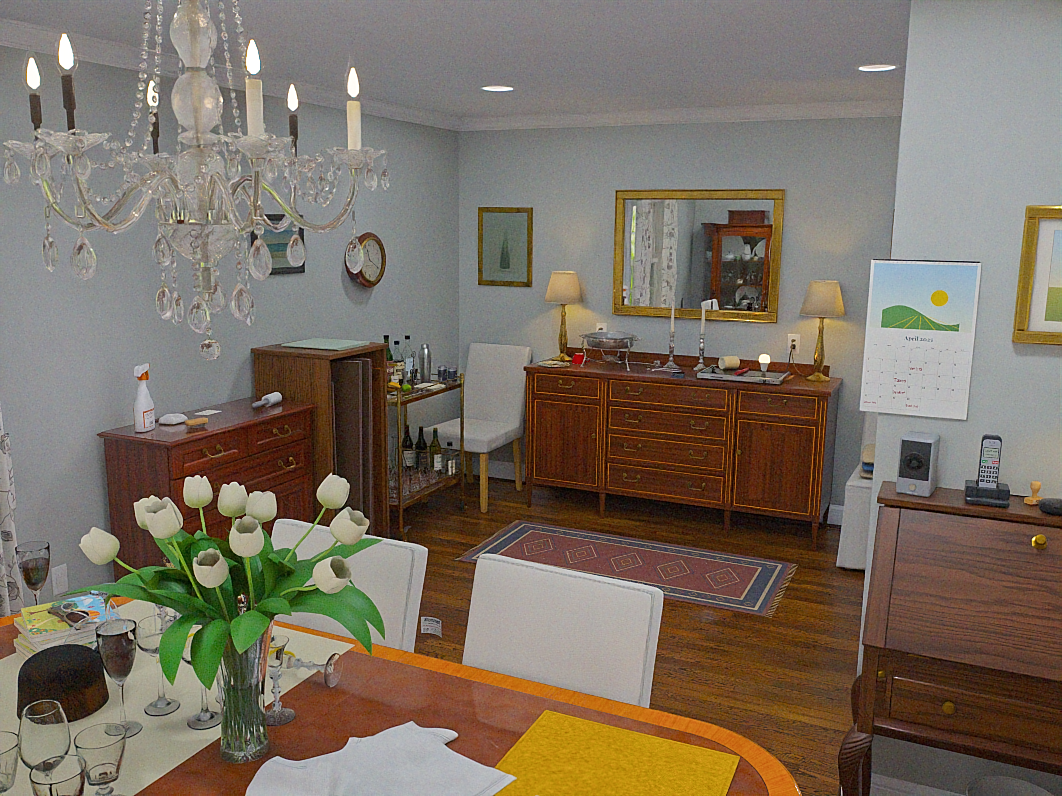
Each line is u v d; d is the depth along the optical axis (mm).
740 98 5055
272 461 4175
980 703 2268
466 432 5816
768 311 5523
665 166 5676
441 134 6036
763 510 5257
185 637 1539
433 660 2195
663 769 1759
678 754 1810
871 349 2633
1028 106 2383
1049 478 2502
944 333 2546
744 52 3709
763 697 3558
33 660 1928
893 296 2586
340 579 1581
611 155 5809
